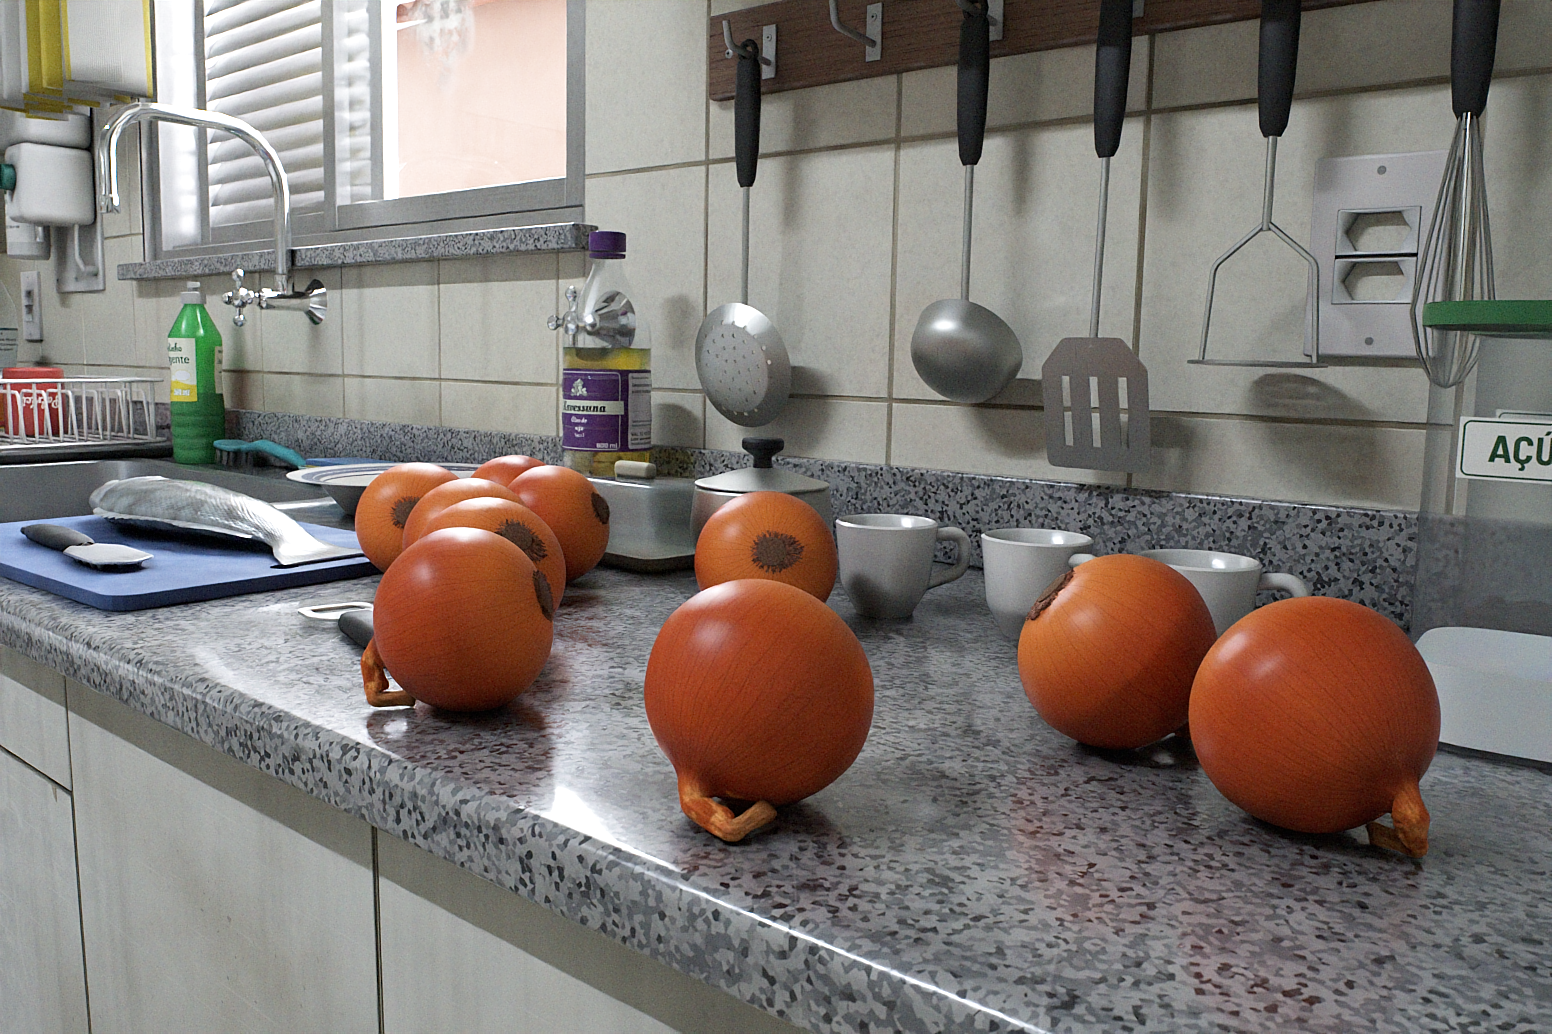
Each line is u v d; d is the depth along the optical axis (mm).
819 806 410
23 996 845
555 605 613
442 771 436
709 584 645
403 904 502
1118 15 750
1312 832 384
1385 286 707
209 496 870
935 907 335
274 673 562
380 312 1381
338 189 1468
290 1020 578
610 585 794
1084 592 454
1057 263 840
